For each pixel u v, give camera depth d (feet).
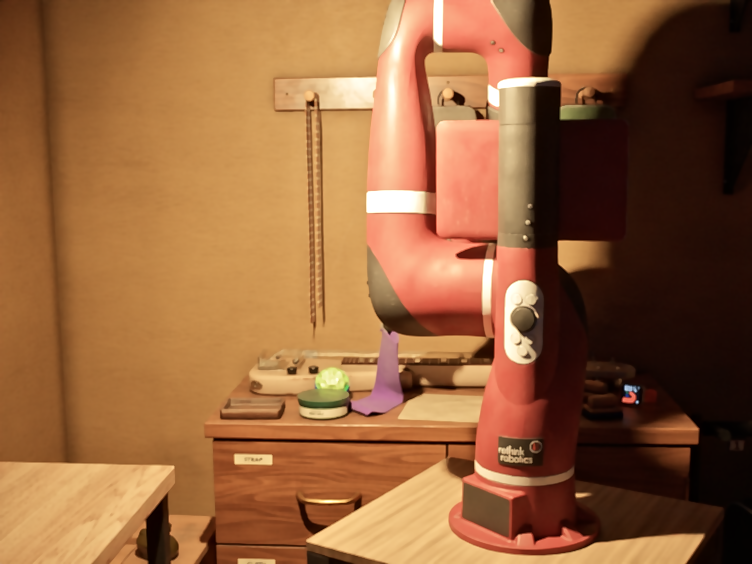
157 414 7.124
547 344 3.990
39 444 6.712
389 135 4.343
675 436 5.429
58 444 7.042
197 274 6.941
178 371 7.061
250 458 5.665
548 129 3.894
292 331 6.949
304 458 5.641
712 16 6.402
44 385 6.797
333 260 6.848
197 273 6.940
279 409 5.688
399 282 4.313
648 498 4.551
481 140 4.113
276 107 6.660
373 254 4.411
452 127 4.143
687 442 5.429
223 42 6.680
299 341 6.956
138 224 6.920
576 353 4.092
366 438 5.572
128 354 7.072
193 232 6.898
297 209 6.814
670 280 6.684
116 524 4.096
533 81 3.849
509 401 4.020
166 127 6.800
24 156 6.466
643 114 6.532
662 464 5.479
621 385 5.937
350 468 5.628
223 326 6.984
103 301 7.027
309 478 5.657
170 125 6.796
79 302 7.042
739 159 6.275
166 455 7.166
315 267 6.866
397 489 4.712
